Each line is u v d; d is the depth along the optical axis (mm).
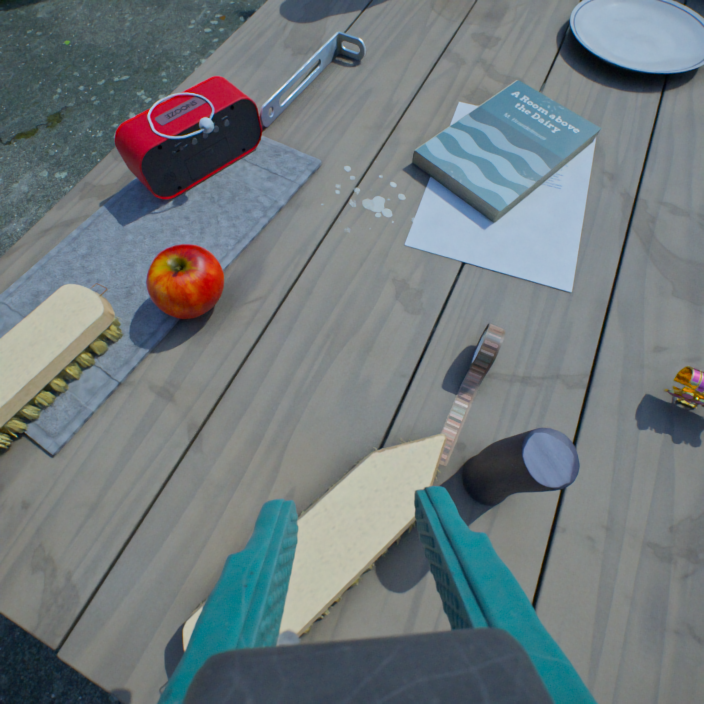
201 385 386
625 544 329
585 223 470
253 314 419
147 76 1762
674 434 366
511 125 510
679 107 554
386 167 507
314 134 532
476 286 433
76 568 321
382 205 480
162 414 374
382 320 415
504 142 497
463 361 397
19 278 431
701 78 581
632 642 301
